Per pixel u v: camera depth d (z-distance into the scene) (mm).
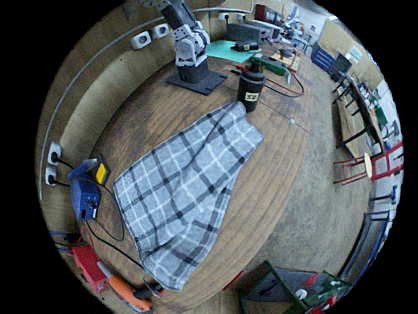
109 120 314
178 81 327
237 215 223
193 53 209
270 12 370
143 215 218
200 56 261
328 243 806
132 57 232
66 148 139
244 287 751
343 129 1096
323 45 1240
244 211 225
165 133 279
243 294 601
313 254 799
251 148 246
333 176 1087
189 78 300
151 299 121
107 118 306
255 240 205
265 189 236
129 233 205
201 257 153
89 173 253
